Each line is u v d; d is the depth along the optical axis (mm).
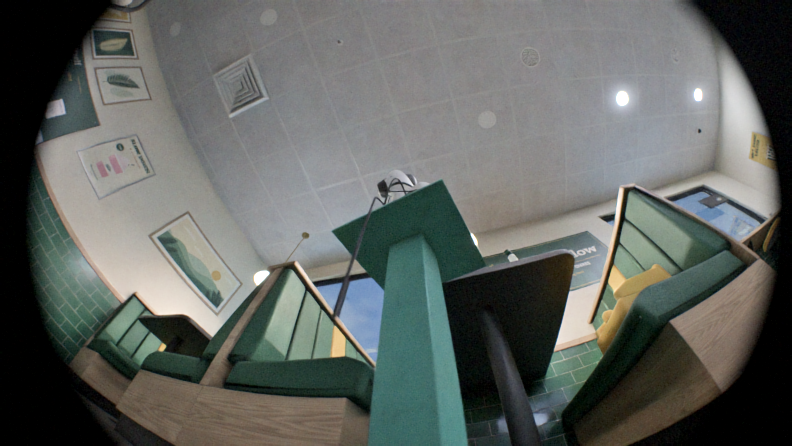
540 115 2266
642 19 1508
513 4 1686
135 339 1184
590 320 1403
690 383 249
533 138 2399
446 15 1791
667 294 411
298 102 2214
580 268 1950
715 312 294
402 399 264
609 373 548
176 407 439
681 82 1818
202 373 597
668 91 1926
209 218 2512
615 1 1469
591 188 2684
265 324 763
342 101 2226
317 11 1745
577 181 2642
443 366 315
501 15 1759
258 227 2986
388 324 400
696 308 336
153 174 1820
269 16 1721
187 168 2289
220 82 2008
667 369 336
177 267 1930
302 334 952
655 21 1471
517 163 2551
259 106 2211
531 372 1187
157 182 1868
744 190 1671
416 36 1907
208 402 465
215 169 2554
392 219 622
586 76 2004
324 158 2530
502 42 1905
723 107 1758
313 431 386
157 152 1886
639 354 435
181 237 2065
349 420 427
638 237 851
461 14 1780
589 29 1724
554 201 2787
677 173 2499
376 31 1879
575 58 1917
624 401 490
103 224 1236
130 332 1167
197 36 1718
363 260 692
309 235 3042
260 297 914
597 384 616
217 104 2159
